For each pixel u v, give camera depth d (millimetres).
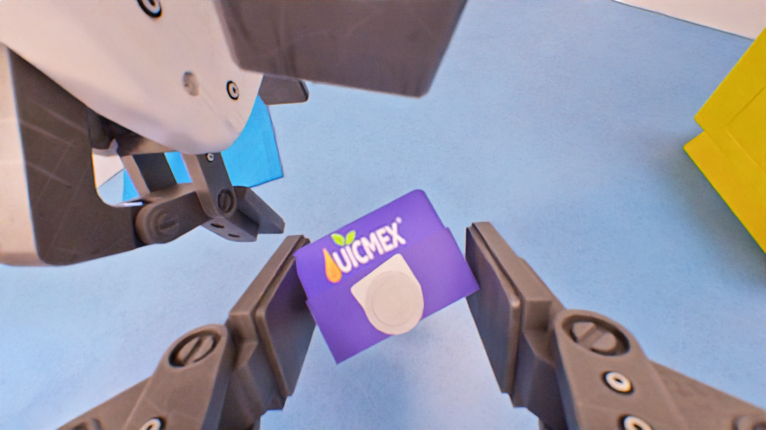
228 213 101
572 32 499
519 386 60
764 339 278
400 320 71
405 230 81
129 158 89
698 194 348
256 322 62
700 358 278
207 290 374
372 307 71
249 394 59
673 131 390
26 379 353
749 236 320
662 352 284
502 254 69
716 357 277
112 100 61
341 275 80
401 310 71
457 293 77
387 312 71
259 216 122
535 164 394
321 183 426
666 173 365
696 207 341
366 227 82
